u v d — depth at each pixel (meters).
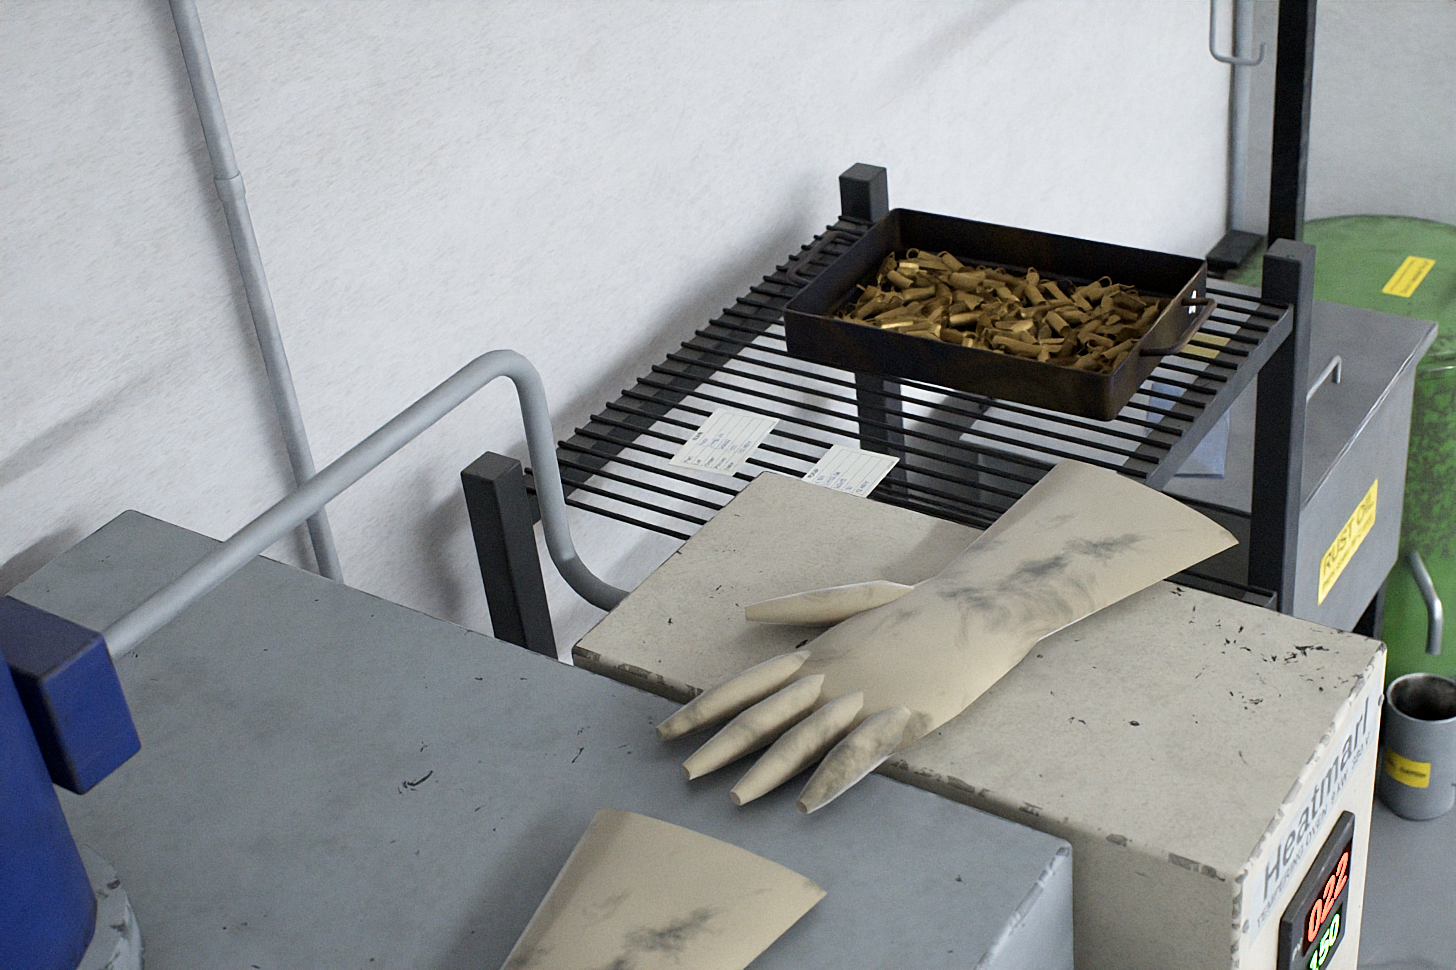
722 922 1.058
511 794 1.189
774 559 1.357
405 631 1.332
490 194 1.831
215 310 1.589
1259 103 3.364
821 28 2.229
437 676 1.289
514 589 1.837
